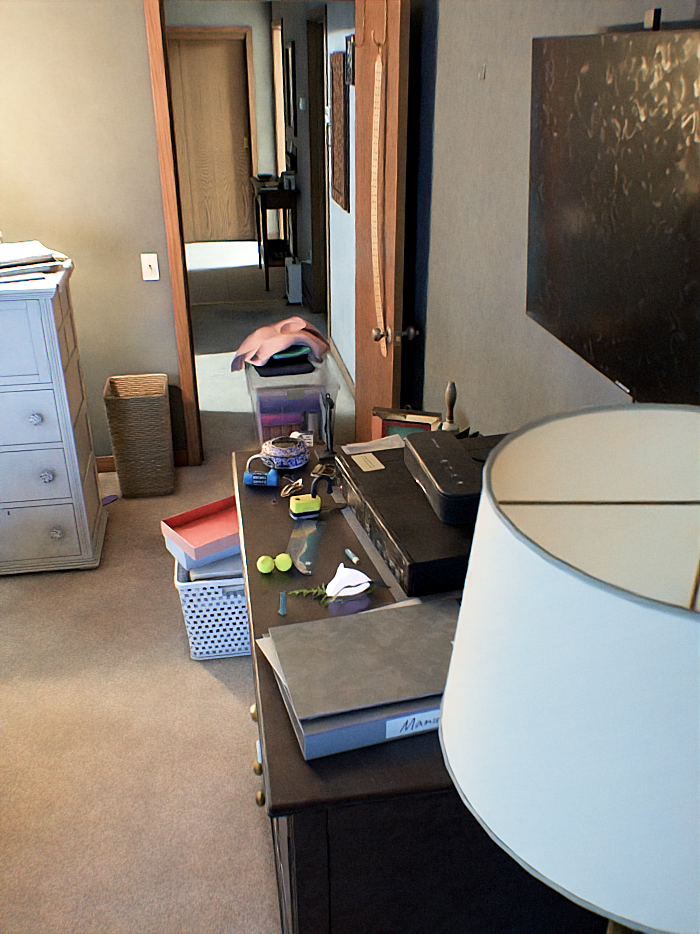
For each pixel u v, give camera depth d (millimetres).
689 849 476
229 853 2150
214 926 1969
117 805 2288
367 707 1115
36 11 3233
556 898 1248
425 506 1531
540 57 1659
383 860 1147
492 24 2244
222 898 2035
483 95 2358
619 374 1512
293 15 6526
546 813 521
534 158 1763
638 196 1355
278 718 1154
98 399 3953
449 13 2608
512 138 2166
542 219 1767
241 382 5233
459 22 2518
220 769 2403
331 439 1881
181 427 4084
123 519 3696
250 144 8749
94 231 3622
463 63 2511
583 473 709
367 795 1036
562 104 1590
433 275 3034
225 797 2313
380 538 1490
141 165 3538
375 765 1077
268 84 8470
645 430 694
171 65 8266
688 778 460
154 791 2332
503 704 535
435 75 2812
